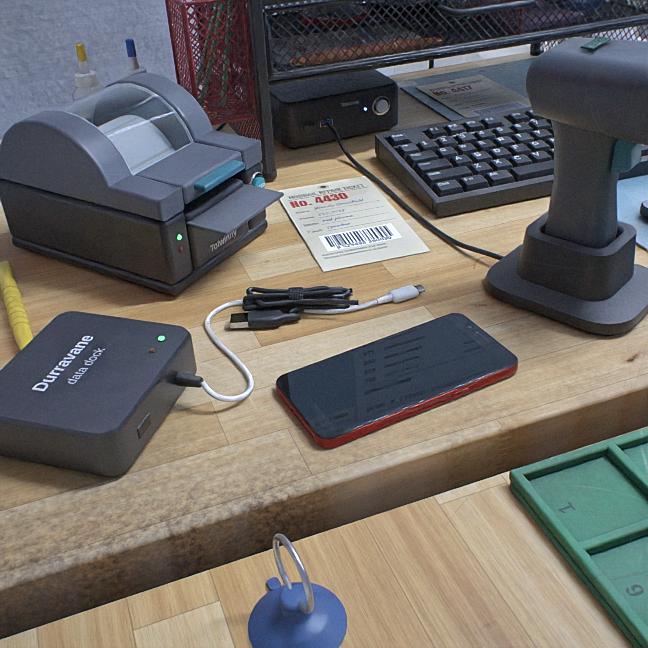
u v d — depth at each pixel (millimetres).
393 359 496
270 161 729
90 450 421
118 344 480
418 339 512
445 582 387
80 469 432
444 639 362
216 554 420
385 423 455
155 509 414
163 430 464
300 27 841
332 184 728
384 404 462
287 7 672
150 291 592
